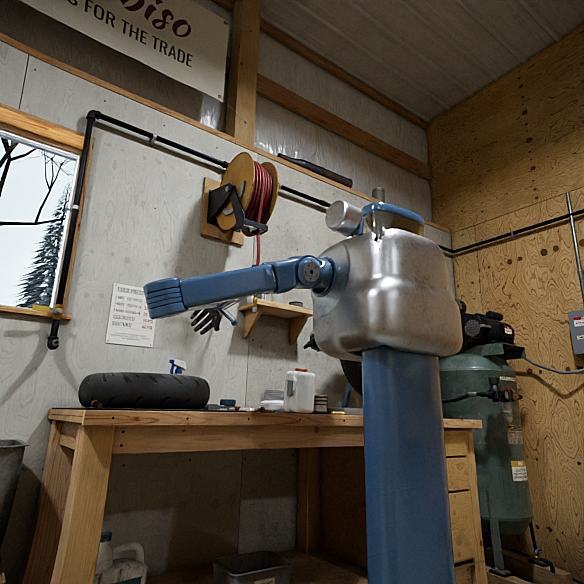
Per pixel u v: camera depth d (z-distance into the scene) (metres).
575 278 2.942
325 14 3.160
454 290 3.665
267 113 3.062
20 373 1.737
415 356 1.332
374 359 1.289
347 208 1.611
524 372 3.102
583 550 2.682
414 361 1.324
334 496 2.247
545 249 3.135
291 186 2.810
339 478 2.240
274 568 1.656
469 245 3.582
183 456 2.046
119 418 1.293
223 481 2.136
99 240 2.022
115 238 2.067
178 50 2.495
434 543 1.210
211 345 2.242
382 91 3.870
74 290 1.915
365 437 1.268
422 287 1.334
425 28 3.256
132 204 2.152
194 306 1.280
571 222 2.978
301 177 2.880
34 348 1.782
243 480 2.199
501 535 2.529
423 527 1.201
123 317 2.010
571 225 2.975
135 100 2.275
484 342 2.829
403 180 3.880
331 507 2.251
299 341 2.587
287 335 2.544
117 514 1.837
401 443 1.228
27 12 2.236
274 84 3.132
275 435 1.677
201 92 2.765
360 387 2.310
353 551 2.084
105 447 1.300
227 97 2.844
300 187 2.856
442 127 4.105
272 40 3.259
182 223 2.290
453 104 4.029
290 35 3.316
